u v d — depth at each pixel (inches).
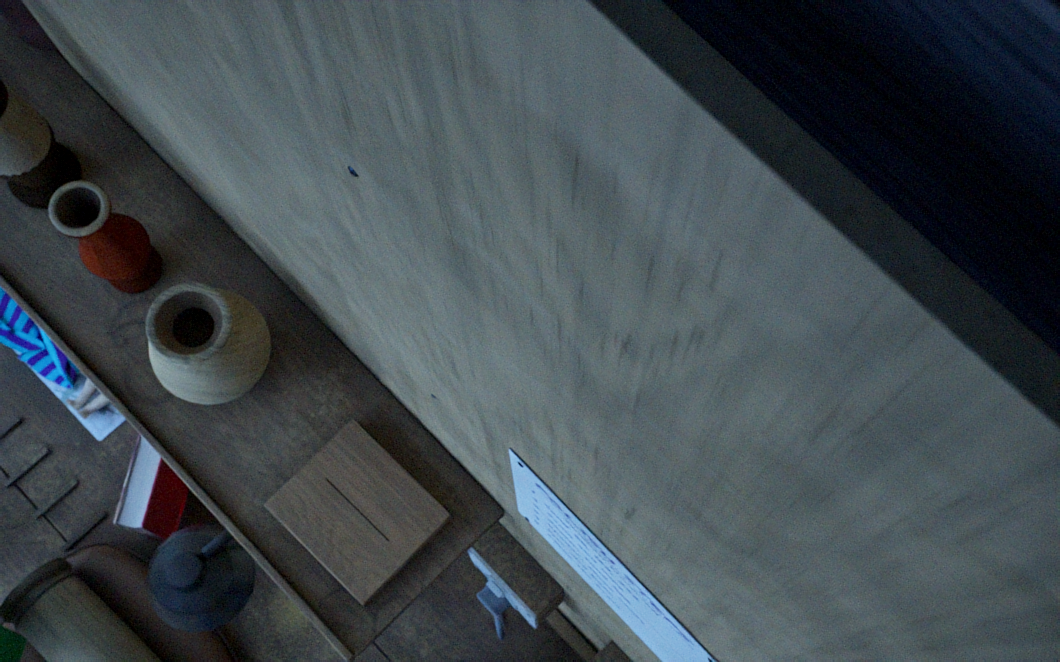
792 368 15.21
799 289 13.34
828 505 18.12
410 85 19.10
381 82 20.26
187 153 50.44
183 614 63.02
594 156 15.18
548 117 15.45
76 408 77.89
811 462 17.28
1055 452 11.64
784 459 18.13
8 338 79.33
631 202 15.34
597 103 13.93
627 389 22.35
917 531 16.03
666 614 38.89
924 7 12.09
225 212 56.16
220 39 28.06
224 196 51.55
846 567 19.75
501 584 61.84
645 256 16.38
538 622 65.25
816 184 11.84
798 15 13.78
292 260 49.40
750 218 12.99
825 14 13.39
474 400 38.43
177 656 72.40
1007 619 15.87
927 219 14.77
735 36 15.11
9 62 61.41
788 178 11.85
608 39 12.54
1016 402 11.50
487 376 33.24
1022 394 11.36
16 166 55.51
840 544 19.08
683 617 37.24
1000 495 13.27
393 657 74.64
